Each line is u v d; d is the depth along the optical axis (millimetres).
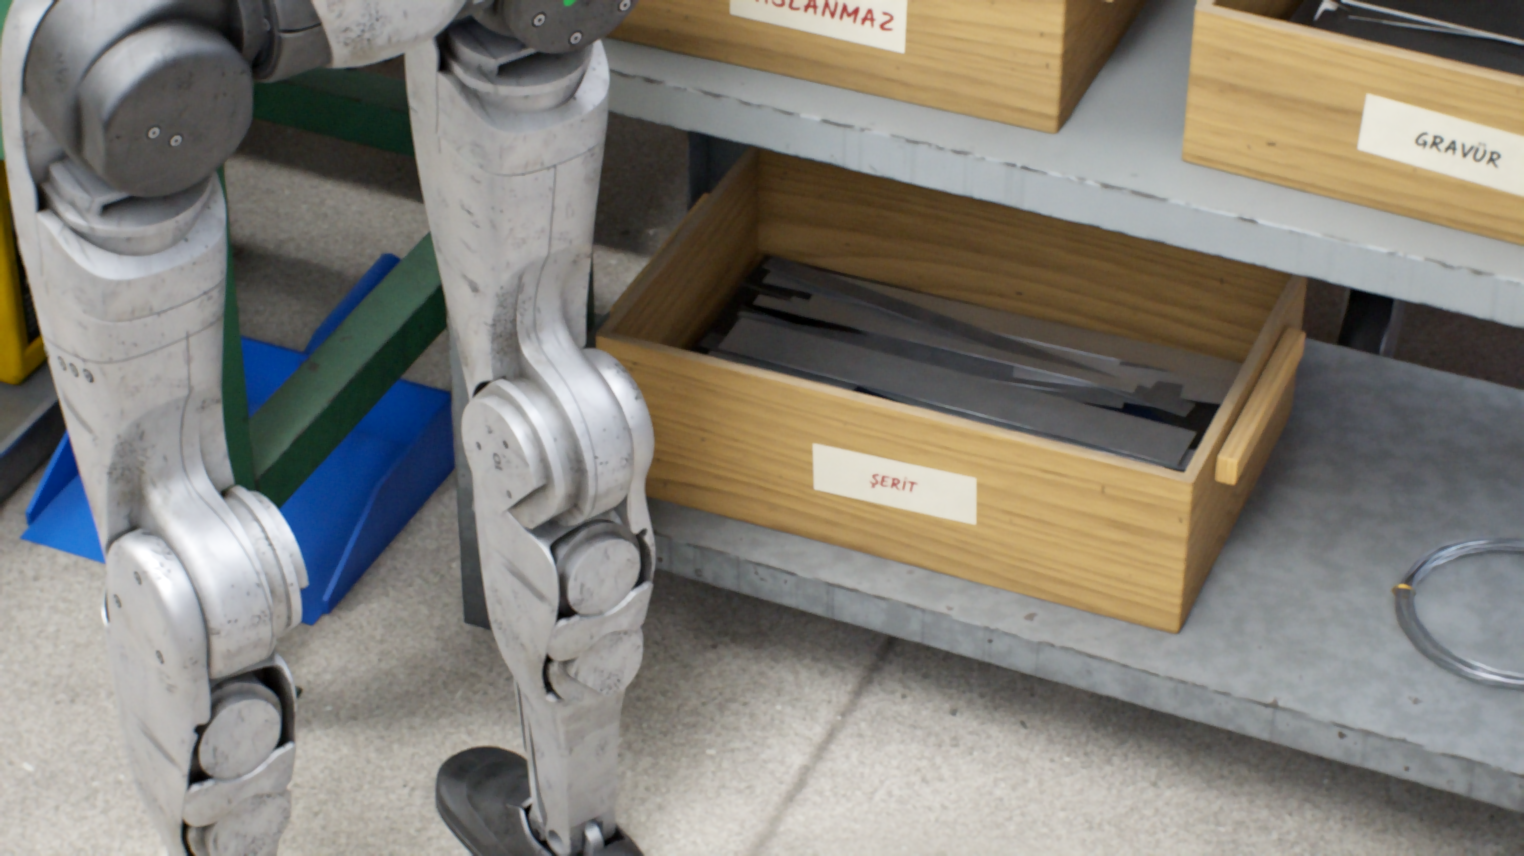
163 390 1769
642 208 2811
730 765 2266
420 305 2375
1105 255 2361
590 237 1910
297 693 2315
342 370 2311
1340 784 2255
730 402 2227
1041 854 2199
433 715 2304
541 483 1915
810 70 2063
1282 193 1970
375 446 2539
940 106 2040
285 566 1825
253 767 1890
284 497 2254
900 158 2024
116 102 1616
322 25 1655
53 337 1780
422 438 2461
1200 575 2210
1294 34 1920
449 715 2304
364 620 2384
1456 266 1911
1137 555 2164
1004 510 2187
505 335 1925
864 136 2026
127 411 1769
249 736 1877
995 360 2348
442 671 2341
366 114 2599
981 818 2226
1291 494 2307
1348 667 2163
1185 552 2150
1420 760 2109
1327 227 1942
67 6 1639
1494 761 2093
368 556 2425
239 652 1821
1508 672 2160
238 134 1675
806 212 2441
